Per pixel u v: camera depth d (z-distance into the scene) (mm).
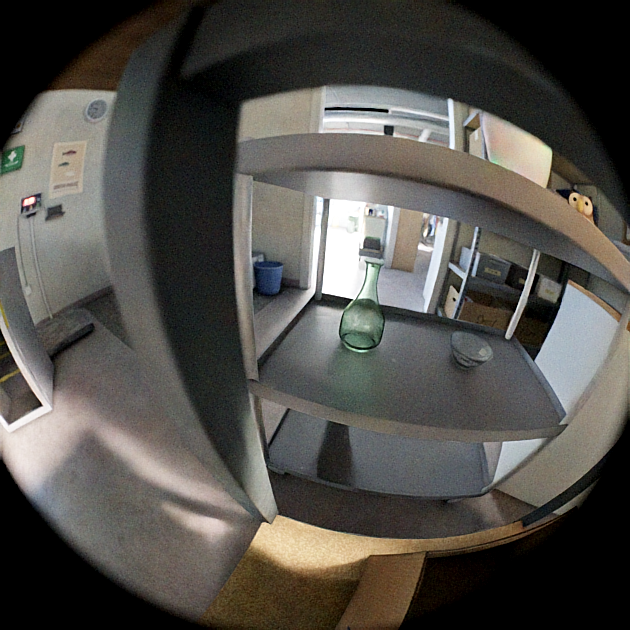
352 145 157
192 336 65
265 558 190
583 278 740
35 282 783
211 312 73
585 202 95
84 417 511
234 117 54
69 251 1141
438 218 7149
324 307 659
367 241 3346
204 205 58
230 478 112
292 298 1933
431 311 1781
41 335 739
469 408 292
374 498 481
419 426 257
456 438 244
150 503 341
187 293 60
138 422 626
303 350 455
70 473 239
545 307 1254
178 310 57
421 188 179
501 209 140
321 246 630
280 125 1542
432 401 321
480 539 134
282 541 234
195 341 67
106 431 515
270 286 1923
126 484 360
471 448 476
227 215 69
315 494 506
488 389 328
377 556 168
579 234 83
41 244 781
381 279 2689
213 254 68
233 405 98
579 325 300
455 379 369
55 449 270
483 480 346
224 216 68
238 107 53
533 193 104
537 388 290
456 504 380
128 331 68
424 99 2269
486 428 223
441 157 134
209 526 343
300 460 508
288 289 2130
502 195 123
